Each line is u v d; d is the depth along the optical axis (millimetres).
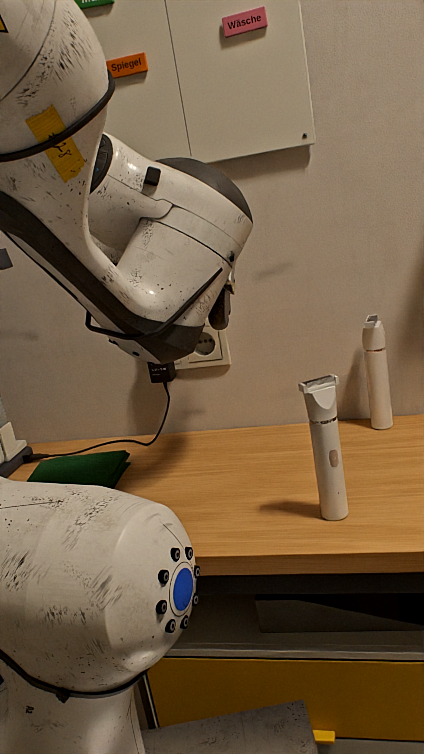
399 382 1022
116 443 1126
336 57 896
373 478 851
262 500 845
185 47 919
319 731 809
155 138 968
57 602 347
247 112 929
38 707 379
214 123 943
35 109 385
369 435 981
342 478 757
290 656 786
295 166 953
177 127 956
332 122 924
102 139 580
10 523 378
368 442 959
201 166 590
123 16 924
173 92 942
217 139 950
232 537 772
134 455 1061
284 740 669
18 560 361
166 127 960
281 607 805
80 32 390
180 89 939
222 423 1110
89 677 365
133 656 354
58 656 357
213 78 924
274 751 658
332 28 886
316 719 808
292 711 702
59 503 380
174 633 372
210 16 900
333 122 923
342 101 912
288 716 697
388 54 882
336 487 754
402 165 922
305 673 789
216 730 695
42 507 381
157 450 1065
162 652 372
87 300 527
